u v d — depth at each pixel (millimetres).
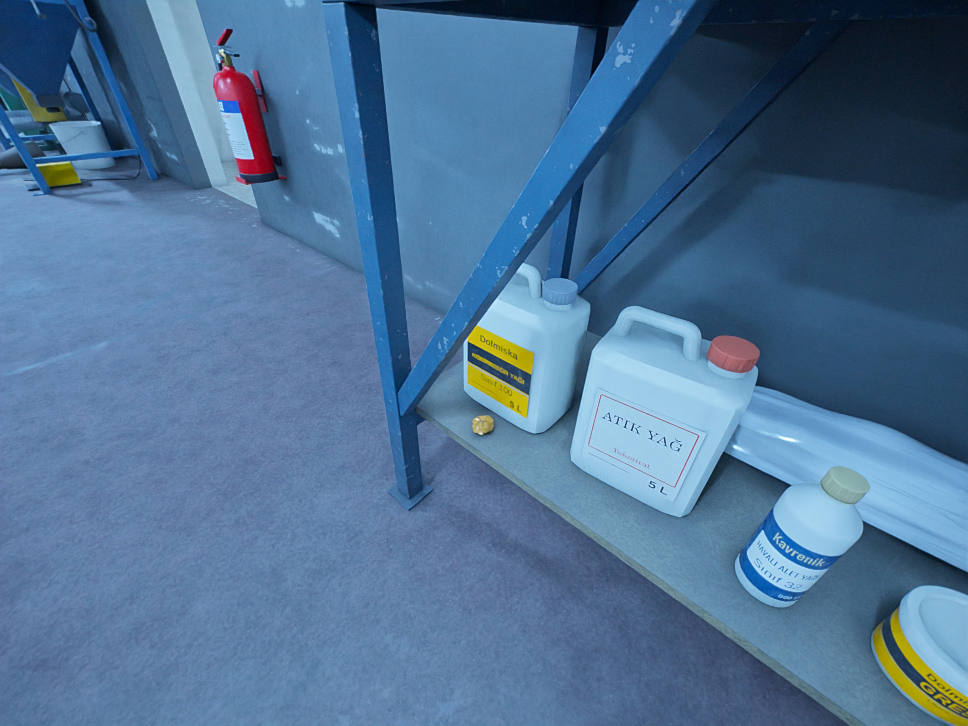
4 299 1566
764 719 625
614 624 720
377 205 540
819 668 462
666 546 568
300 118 1623
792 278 782
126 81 2753
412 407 743
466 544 829
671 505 590
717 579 535
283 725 608
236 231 2185
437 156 1236
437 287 1505
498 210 1170
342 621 716
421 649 685
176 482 935
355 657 674
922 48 578
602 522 595
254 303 1584
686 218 857
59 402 1134
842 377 798
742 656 688
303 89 1531
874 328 735
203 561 795
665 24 258
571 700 636
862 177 666
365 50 452
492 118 1058
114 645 685
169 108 2520
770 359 867
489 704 630
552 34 879
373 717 616
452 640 696
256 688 641
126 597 743
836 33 551
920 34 574
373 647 686
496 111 1042
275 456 998
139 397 1155
